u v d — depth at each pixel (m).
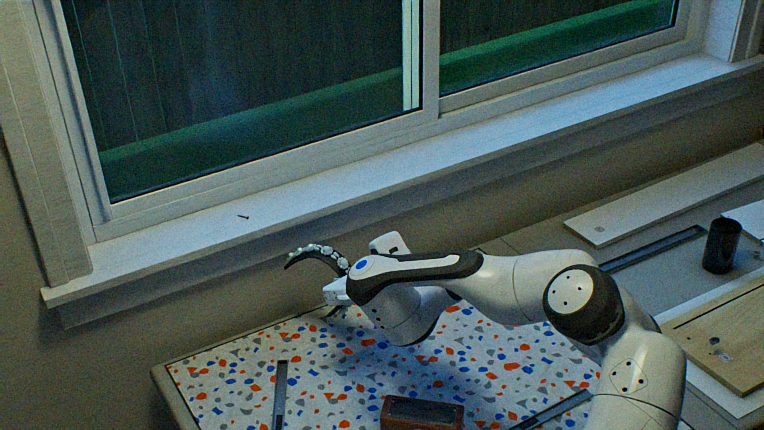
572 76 2.234
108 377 1.913
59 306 1.743
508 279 1.362
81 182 1.749
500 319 1.395
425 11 1.908
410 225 2.089
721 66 2.287
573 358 1.827
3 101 1.482
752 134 2.519
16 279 1.687
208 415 1.769
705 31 2.334
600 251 2.115
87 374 1.883
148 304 1.860
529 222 2.278
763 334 1.821
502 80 2.148
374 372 1.835
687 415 1.683
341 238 2.011
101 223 1.816
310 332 1.951
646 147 2.335
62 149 1.687
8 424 1.857
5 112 1.494
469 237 2.204
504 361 1.834
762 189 2.279
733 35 2.260
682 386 1.150
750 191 2.275
